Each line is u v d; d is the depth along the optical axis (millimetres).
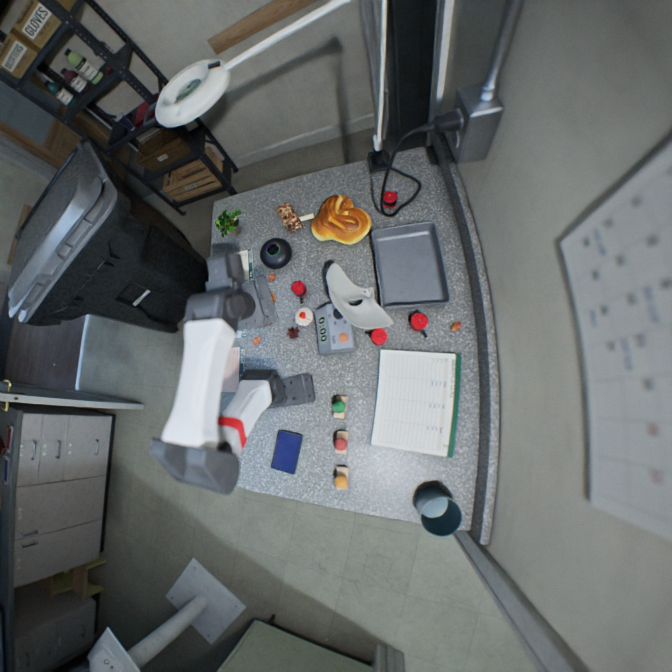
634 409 108
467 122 265
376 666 732
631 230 105
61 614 1683
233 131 1623
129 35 1046
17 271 1248
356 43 889
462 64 281
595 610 106
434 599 766
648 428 96
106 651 936
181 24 974
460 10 231
